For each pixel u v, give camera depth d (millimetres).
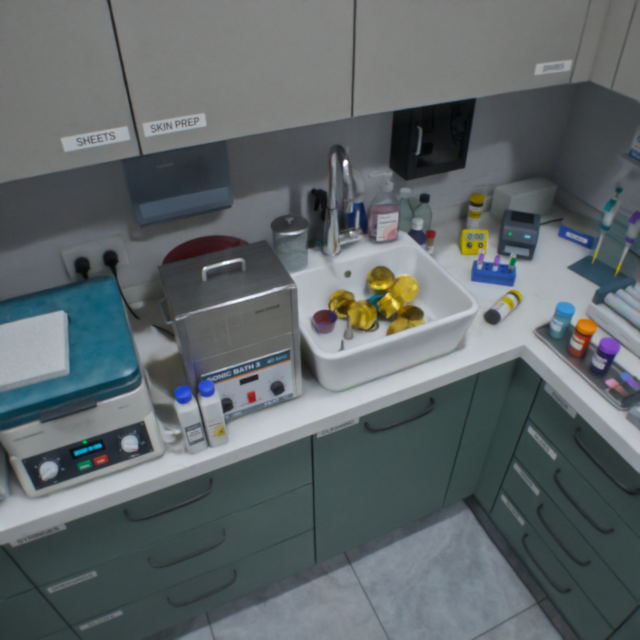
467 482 1807
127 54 845
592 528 1353
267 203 1534
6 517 1020
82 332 1059
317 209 1563
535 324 1446
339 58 997
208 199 1327
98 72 843
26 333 1037
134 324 1456
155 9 823
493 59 1137
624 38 1166
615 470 1228
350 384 1255
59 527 1091
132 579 1318
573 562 1462
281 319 1080
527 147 1825
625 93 1205
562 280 1596
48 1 758
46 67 807
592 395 1251
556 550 1522
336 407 1233
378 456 1453
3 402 922
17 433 955
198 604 1538
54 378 964
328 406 1235
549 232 1803
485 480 1792
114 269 1380
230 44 902
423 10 1007
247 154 1419
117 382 983
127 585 1325
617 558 1294
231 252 1122
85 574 1225
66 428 996
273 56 944
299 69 978
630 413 1178
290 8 907
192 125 958
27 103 826
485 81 1162
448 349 1337
